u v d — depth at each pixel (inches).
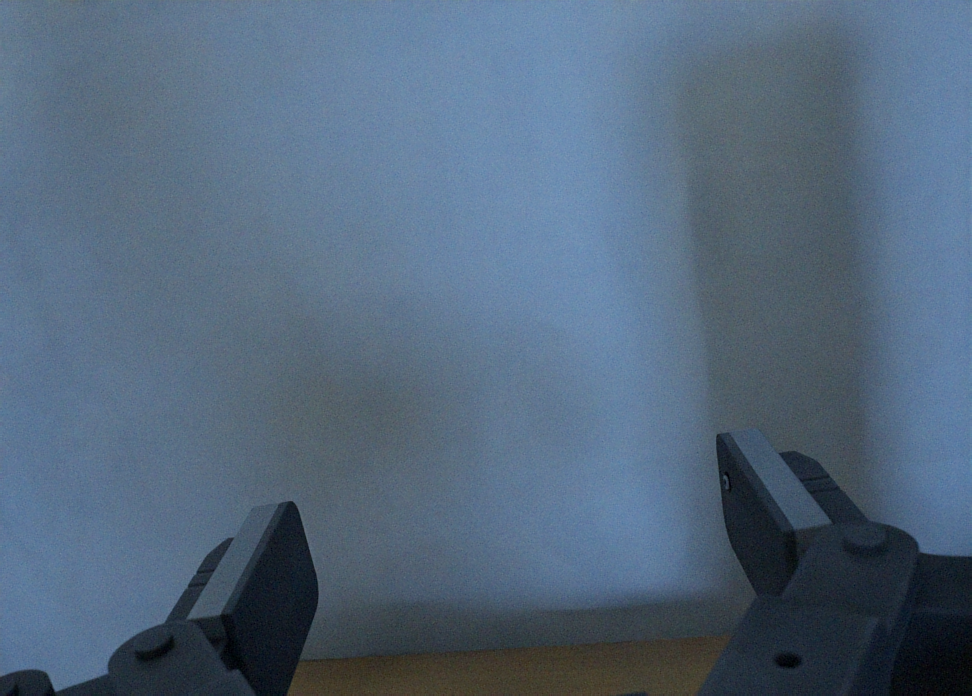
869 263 11.48
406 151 11.90
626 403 12.63
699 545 13.20
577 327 12.36
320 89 11.80
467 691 11.57
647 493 13.04
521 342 12.56
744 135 11.19
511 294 12.34
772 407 12.32
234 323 13.13
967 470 12.20
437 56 11.43
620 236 11.85
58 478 14.55
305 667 12.74
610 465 12.98
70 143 12.58
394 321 12.74
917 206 11.16
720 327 12.06
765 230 11.54
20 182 12.90
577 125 11.46
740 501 5.34
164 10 11.76
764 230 11.54
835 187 11.23
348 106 11.82
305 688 12.26
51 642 15.76
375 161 12.01
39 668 16.01
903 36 10.55
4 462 14.61
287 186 12.31
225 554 5.28
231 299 13.01
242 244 12.70
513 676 11.69
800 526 4.41
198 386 13.58
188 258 12.90
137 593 15.10
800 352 12.01
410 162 11.94
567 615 13.95
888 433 12.20
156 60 12.00
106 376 13.77
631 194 11.64
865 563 3.94
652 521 13.18
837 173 11.18
